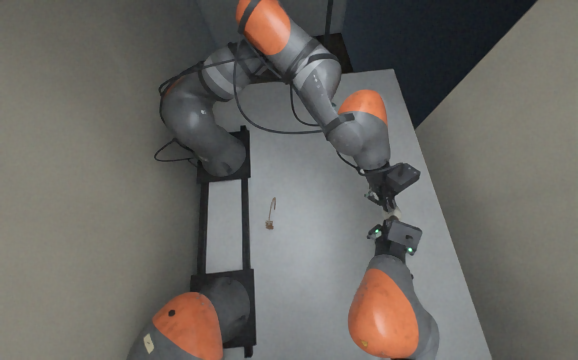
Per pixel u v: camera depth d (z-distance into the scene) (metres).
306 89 0.547
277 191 1.082
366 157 0.556
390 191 0.633
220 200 1.078
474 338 0.845
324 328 0.876
